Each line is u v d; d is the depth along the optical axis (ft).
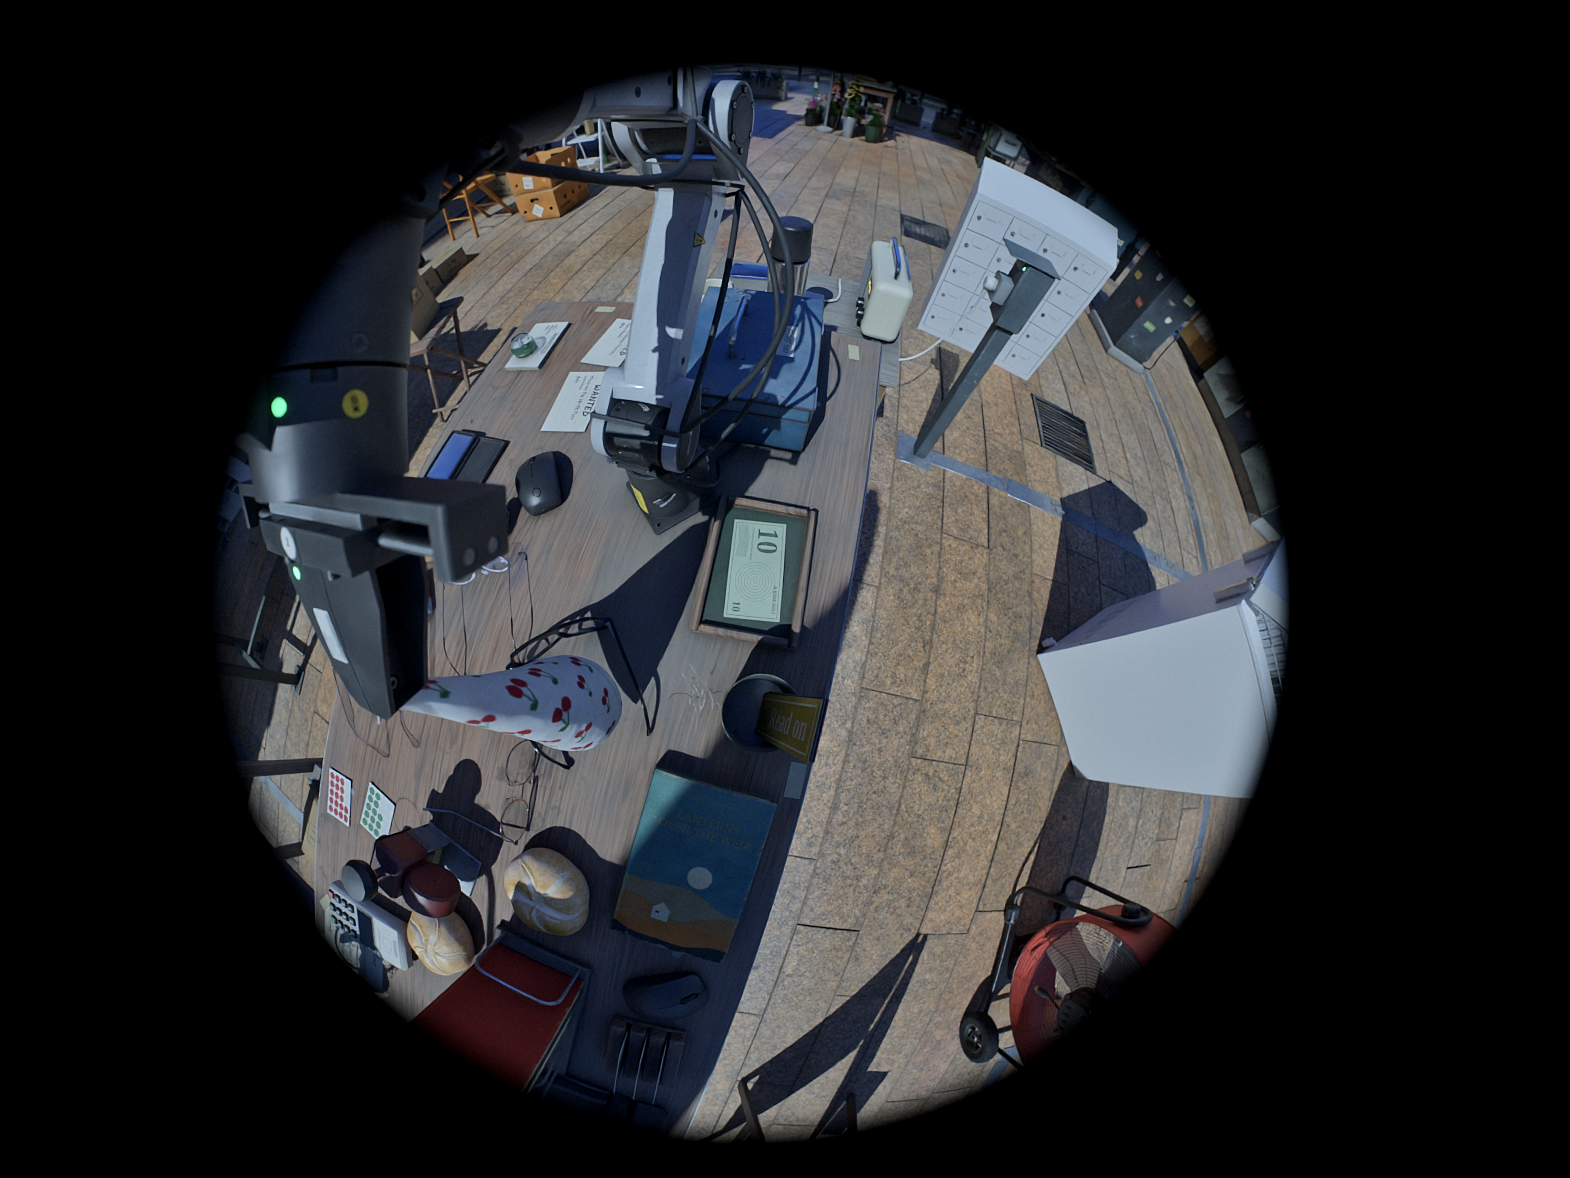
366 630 0.299
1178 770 2.045
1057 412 5.004
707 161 0.568
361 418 0.226
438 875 0.936
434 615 1.366
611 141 6.812
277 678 2.991
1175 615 2.126
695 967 1.059
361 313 0.179
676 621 1.399
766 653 1.380
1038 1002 2.288
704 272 0.849
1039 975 2.501
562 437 1.601
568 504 1.510
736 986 1.040
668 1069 0.839
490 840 1.148
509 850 1.144
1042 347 4.397
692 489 1.429
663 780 1.180
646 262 0.789
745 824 1.151
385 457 0.269
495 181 6.792
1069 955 2.244
